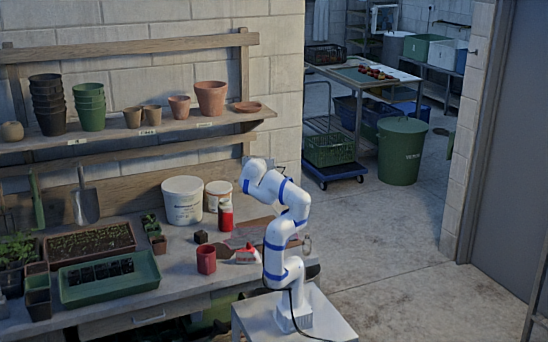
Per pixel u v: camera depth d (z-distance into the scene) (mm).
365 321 3242
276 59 2720
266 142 2877
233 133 2782
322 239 4124
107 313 1985
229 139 2678
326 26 9140
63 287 2058
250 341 1991
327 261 3843
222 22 2537
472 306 3378
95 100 2179
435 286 3571
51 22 2240
